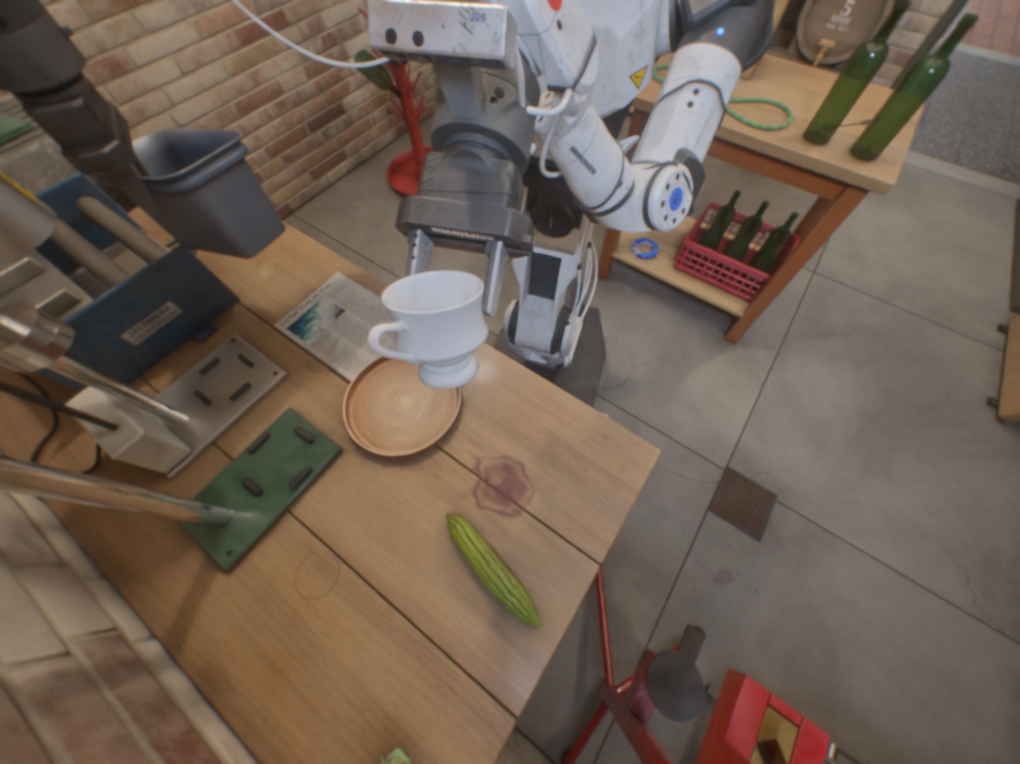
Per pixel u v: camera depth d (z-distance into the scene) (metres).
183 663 0.506
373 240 2.120
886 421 1.616
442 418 0.659
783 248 1.696
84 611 0.488
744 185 2.328
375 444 0.638
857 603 1.309
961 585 1.333
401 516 0.591
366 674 0.500
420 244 0.337
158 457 0.583
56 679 0.395
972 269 2.010
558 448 0.641
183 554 0.567
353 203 2.263
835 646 1.252
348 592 0.544
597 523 0.586
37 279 0.692
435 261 2.045
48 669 0.398
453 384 0.330
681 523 1.431
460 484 0.614
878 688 1.201
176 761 0.405
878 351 1.778
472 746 0.467
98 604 0.517
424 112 2.633
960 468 1.523
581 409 0.674
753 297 1.631
